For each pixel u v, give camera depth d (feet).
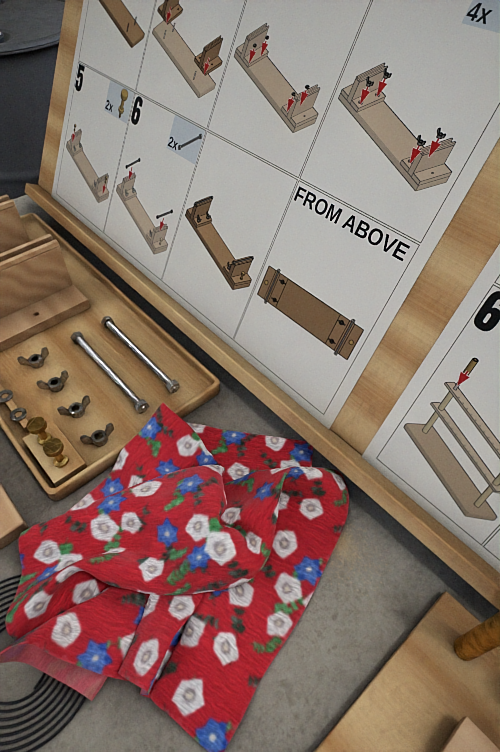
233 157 1.195
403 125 0.917
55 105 1.672
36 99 3.612
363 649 0.905
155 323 1.393
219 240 1.267
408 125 0.911
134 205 1.472
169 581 0.890
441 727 0.809
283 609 0.939
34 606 0.883
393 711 0.822
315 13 0.998
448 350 0.926
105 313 1.465
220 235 1.262
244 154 1.172
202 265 1.322
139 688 0.861
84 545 0.986
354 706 0.827
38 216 1.742
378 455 1.058
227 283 1.272
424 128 0.893
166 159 1.351
